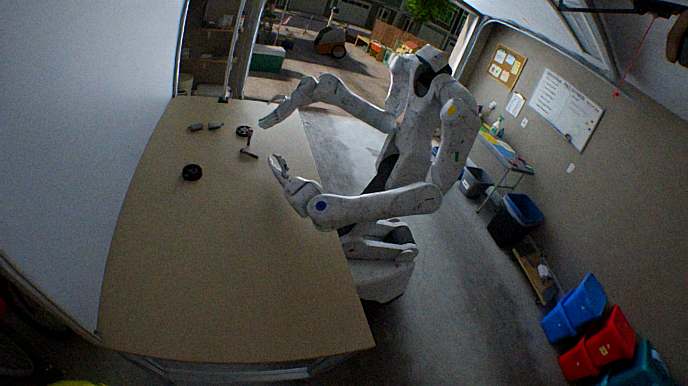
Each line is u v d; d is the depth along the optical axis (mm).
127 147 705
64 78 263
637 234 1191
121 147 649
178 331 497
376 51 8152
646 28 520
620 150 1421
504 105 2977
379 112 1081
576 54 1539
